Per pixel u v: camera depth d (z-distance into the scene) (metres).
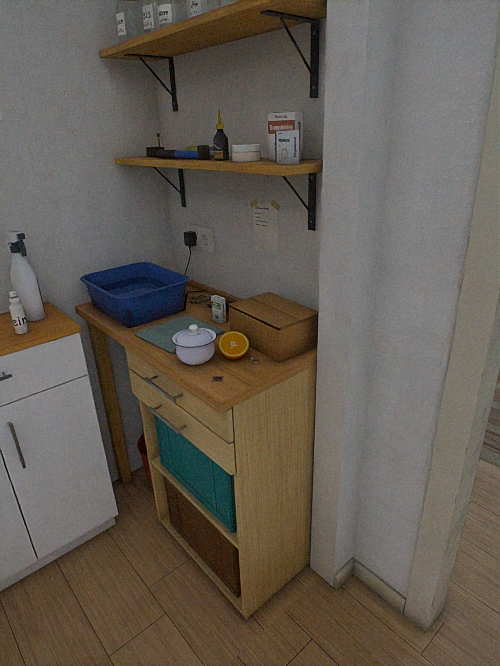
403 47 0.868
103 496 1.540
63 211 1.451
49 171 1.388
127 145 1.529
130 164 1.422
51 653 1.264
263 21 0.987
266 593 1.369
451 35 0.797
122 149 1.522
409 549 1.261
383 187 0.984
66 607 1.392
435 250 0.944
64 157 1.405
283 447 1.199
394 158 0.953
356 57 0.844
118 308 1.347
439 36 0.813
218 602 1.397
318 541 1.420
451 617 1.326
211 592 1.429
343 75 0.876
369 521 1.356
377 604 1.373
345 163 0.933
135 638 1.300
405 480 1.197
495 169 0.796
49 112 1.339
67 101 1.363
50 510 1.415
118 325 1.393
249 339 1.220
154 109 1.555
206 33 1.090
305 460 1.293
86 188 1.479
